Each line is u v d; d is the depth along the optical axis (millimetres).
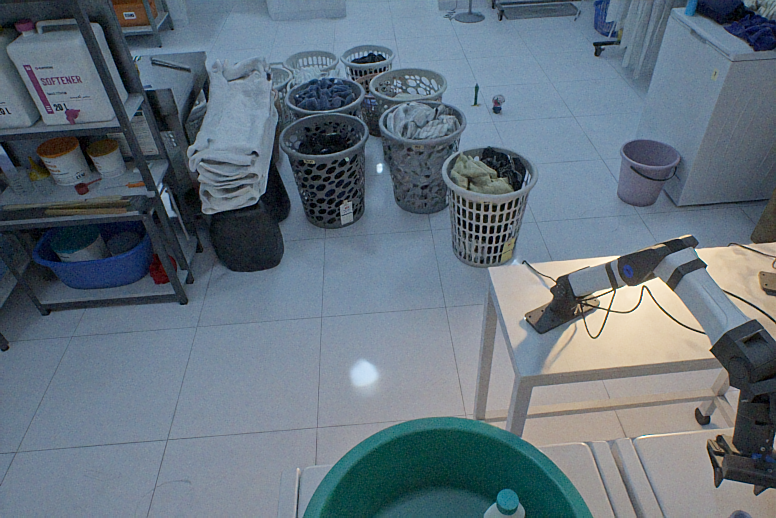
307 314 2693
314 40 5466
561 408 2013
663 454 1105
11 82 2137
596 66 4750
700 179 3070
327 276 2891
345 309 2709
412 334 2573
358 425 2225
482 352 1722
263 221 2746
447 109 3056
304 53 4194
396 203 3352
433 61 4955
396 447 976
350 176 3006
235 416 2277
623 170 3165
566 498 871
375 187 3489
